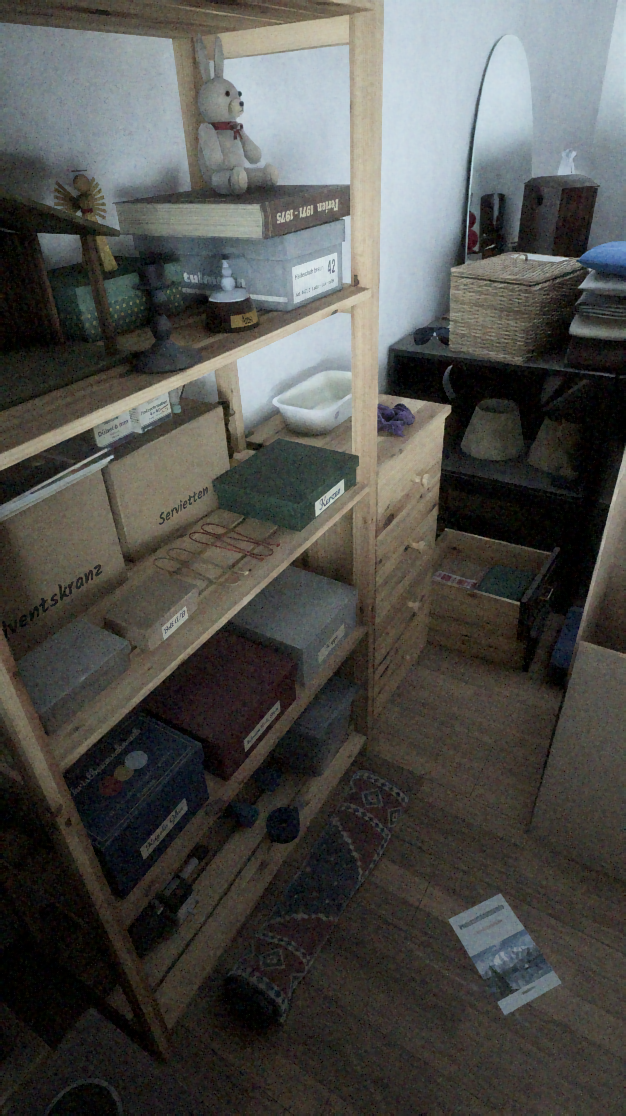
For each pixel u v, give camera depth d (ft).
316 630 4.597
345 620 4.989
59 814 2.670
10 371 2.610
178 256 3.539
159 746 3.666
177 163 4.060
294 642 4.501
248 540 3.942
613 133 12.644
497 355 6.570
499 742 6.202
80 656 2.906
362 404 4.195
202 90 3.205
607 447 6.444
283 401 5.375
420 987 4.483
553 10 9.009
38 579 3.104
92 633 3.037
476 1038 4.220
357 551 4.879
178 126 3.989
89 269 2.552
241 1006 4.261
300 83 4.856
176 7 2.727
